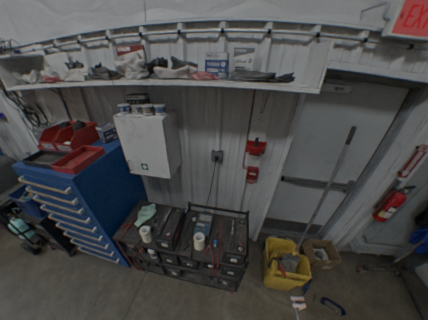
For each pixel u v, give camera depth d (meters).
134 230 1.474
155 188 2.019
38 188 1.219
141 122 1.157
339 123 1.337
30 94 1.472
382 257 1.874
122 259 1.689
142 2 1.120
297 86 0.827
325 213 1.945
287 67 1.042
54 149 1.332
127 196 1.659
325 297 1.542
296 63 1.017
